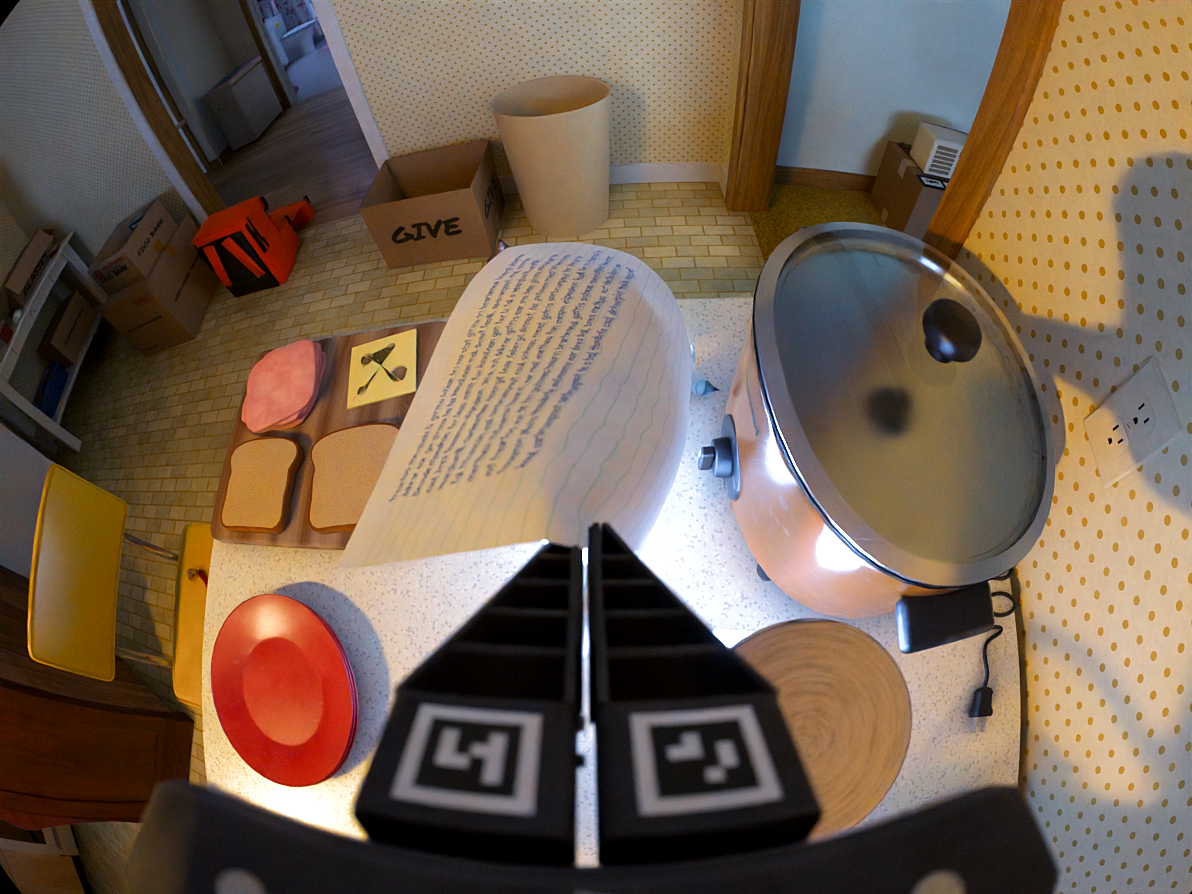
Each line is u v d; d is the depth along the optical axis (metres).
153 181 1.280
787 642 0.164
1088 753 0.216
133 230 1.275
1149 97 0.099
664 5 1.087
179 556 0.770
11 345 0.905
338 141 2.258
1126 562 0.233
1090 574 0.282
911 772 0.321
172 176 1.294
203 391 1.525
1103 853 0.120
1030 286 0.356
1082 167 0.226
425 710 0.058
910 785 0.315
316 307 1.629
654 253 1.593
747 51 1.076
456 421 0.192
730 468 0.396
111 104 0.805
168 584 1.193
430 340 0.528
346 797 0.342
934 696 0.349
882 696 0.151
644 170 1.714
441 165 1.574
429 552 0.135
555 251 0.268
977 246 0.436
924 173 1.339
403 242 1.547
